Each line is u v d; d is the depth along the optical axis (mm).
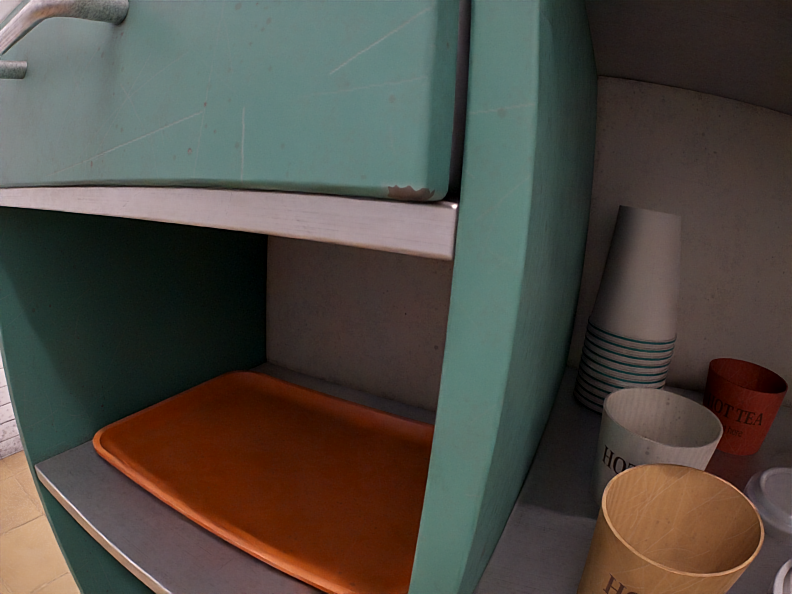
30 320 333
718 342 389
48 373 356
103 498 325
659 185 396
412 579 143
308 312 613
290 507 358
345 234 132
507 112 104
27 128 189
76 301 379
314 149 109
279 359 652
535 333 154
